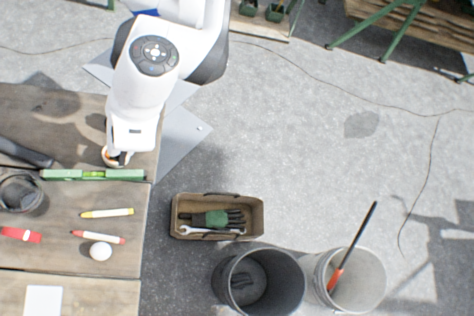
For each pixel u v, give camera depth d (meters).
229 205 1.653
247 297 1.504
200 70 0.533
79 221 0.722
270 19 2.175
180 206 1.588
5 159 0.728
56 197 0.728
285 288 1.367
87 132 0.805
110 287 0.685
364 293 1.401
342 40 2.177
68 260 0.684
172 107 1.111
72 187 0.746
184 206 1.593
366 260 1.425
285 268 1.372
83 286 0.671
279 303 1.321
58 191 0.734
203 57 0.523
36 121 0.781
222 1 0.530
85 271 0.685
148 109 0.512
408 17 1.931
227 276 1.199
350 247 1.312
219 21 0.536
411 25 2.183
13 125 0.762
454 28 2.305
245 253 1.249
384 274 1.341
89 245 0.708
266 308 1.342
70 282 0.668
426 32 2.202
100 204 0.748
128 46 0.428
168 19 0.848
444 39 2.235
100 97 0.849
